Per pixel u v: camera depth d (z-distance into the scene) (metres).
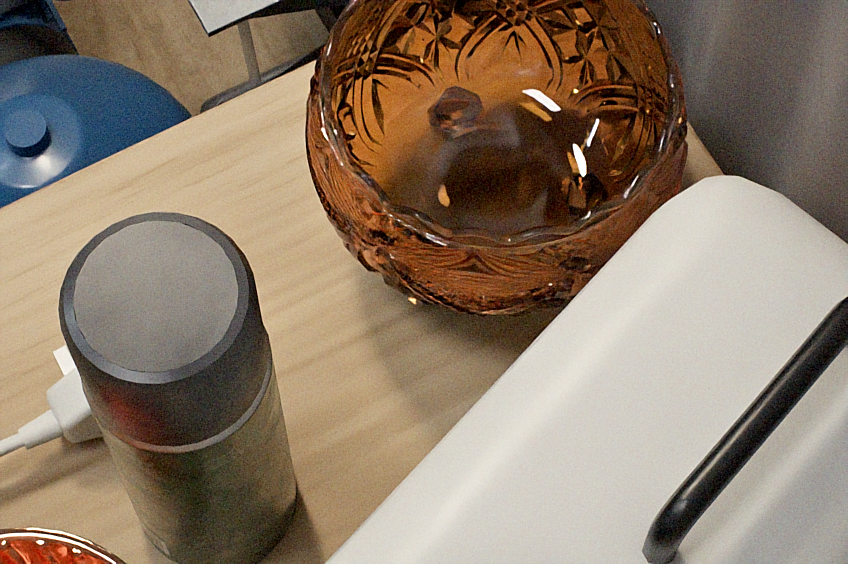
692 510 0.526
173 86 1.445
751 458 0.559
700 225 0.594
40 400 0.806
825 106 0.780
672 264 0.588
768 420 0.537
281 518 0.758
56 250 0.834
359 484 0.791
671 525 0.527
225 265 0.610
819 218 0.838
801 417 0.565
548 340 0.586
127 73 1.144
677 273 0.586
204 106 1.405
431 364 0.812
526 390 0.573
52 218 0.841
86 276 0.609
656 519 0.531
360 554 0.555
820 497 0.554
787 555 0.548
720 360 0.572
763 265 0.585
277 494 0.733
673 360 0.572
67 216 0.841
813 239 0.593
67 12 1.472
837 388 0.568
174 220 0.617
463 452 0.566
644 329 0.577
